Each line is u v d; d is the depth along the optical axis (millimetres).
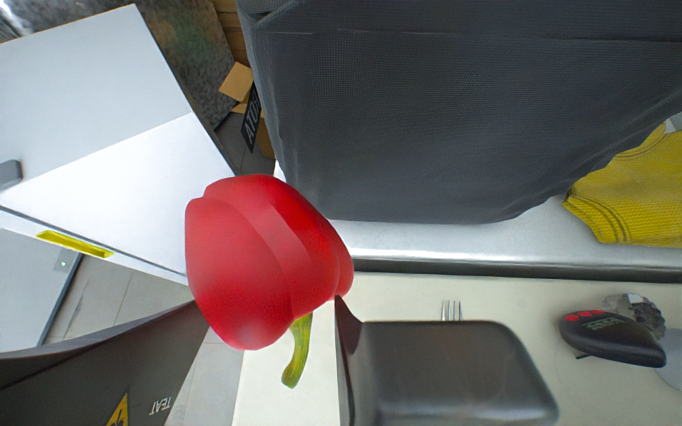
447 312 304
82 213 635
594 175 360
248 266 108
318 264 115
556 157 198
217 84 1493
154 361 99
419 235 343
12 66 644
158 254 928
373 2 109
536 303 309
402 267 390
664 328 282
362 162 211
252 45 140
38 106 591
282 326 112
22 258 1047
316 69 137
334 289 128
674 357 265
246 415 263
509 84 141
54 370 65
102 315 1203
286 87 152
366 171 222
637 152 381
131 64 651
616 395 273
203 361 1132
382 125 171
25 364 59
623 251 337
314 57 131
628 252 336
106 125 570
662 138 390
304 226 118
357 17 115
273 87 156
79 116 580
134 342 89
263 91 167
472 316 303
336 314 106
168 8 1096
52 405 64
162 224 819
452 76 137
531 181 230
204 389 1090
